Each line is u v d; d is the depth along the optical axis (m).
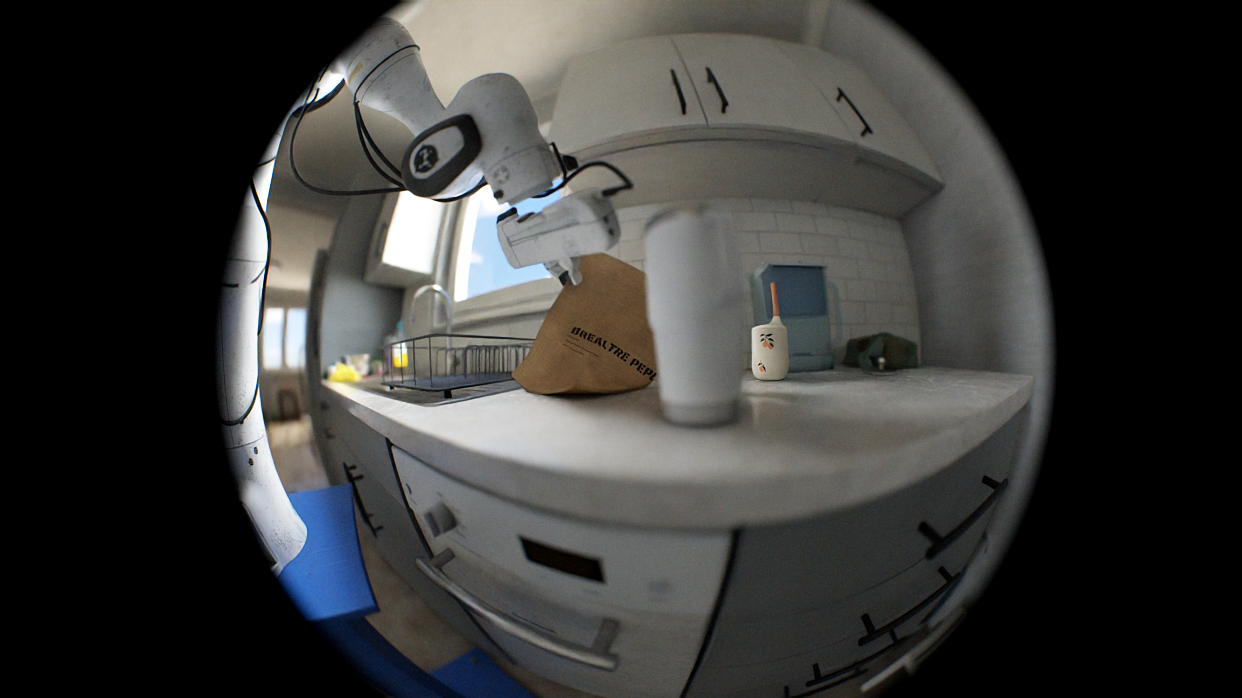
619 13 0.338
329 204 0.586
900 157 0.224
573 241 0.263
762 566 0.111
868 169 0.331
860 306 0.563
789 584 0.104
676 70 0.362
